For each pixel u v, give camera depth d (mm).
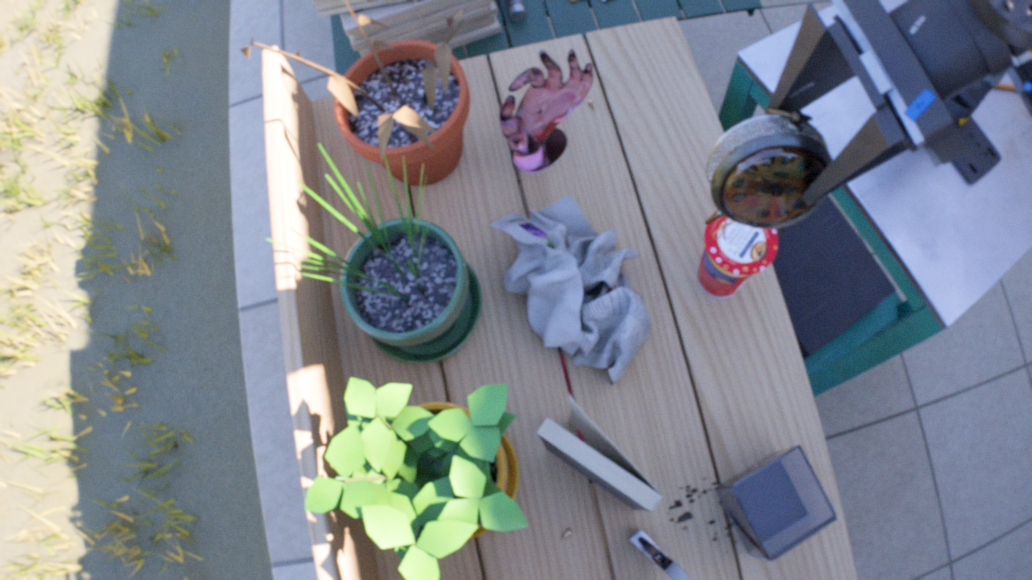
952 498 1368
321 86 1139
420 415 520
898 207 682
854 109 720
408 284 645
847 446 1437
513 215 694
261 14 1209
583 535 647
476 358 708
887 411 1448
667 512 646
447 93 688
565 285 645
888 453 1420
